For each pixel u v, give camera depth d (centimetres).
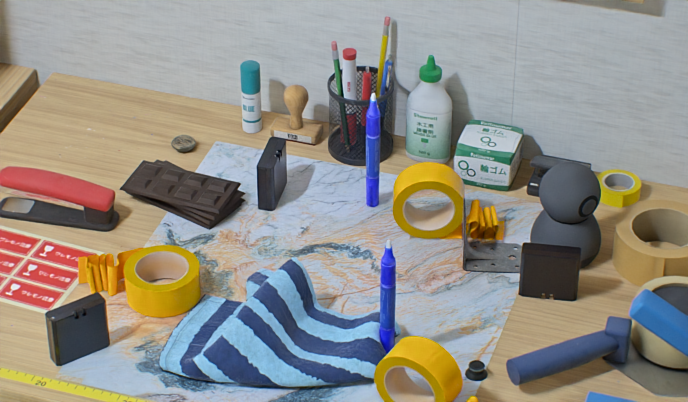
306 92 243.9
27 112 253.2
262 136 248.3
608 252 228.3
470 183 239.0
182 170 237.6
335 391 208.8
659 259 219.9
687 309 211.0
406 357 200.3
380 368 203.2
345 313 219.4
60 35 257.7
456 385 202.0
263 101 252.9
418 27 238.7
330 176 241.0
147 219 234.2
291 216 234.3
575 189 219.7
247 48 248.9
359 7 239.8
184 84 255.6
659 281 215.4
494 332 216.6
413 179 226.5
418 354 200.7
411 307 220.2
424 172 227.0
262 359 208.2
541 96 238.5
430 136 240.3
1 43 261.8
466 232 230.1
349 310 219.8
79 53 258.4
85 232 232.2
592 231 223.9
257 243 230.0
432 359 200.6
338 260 227.3
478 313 219.3
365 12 240.0
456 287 223.1
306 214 234.6
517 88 239.0
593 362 212.5
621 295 221.8
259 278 222.5
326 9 241.6
